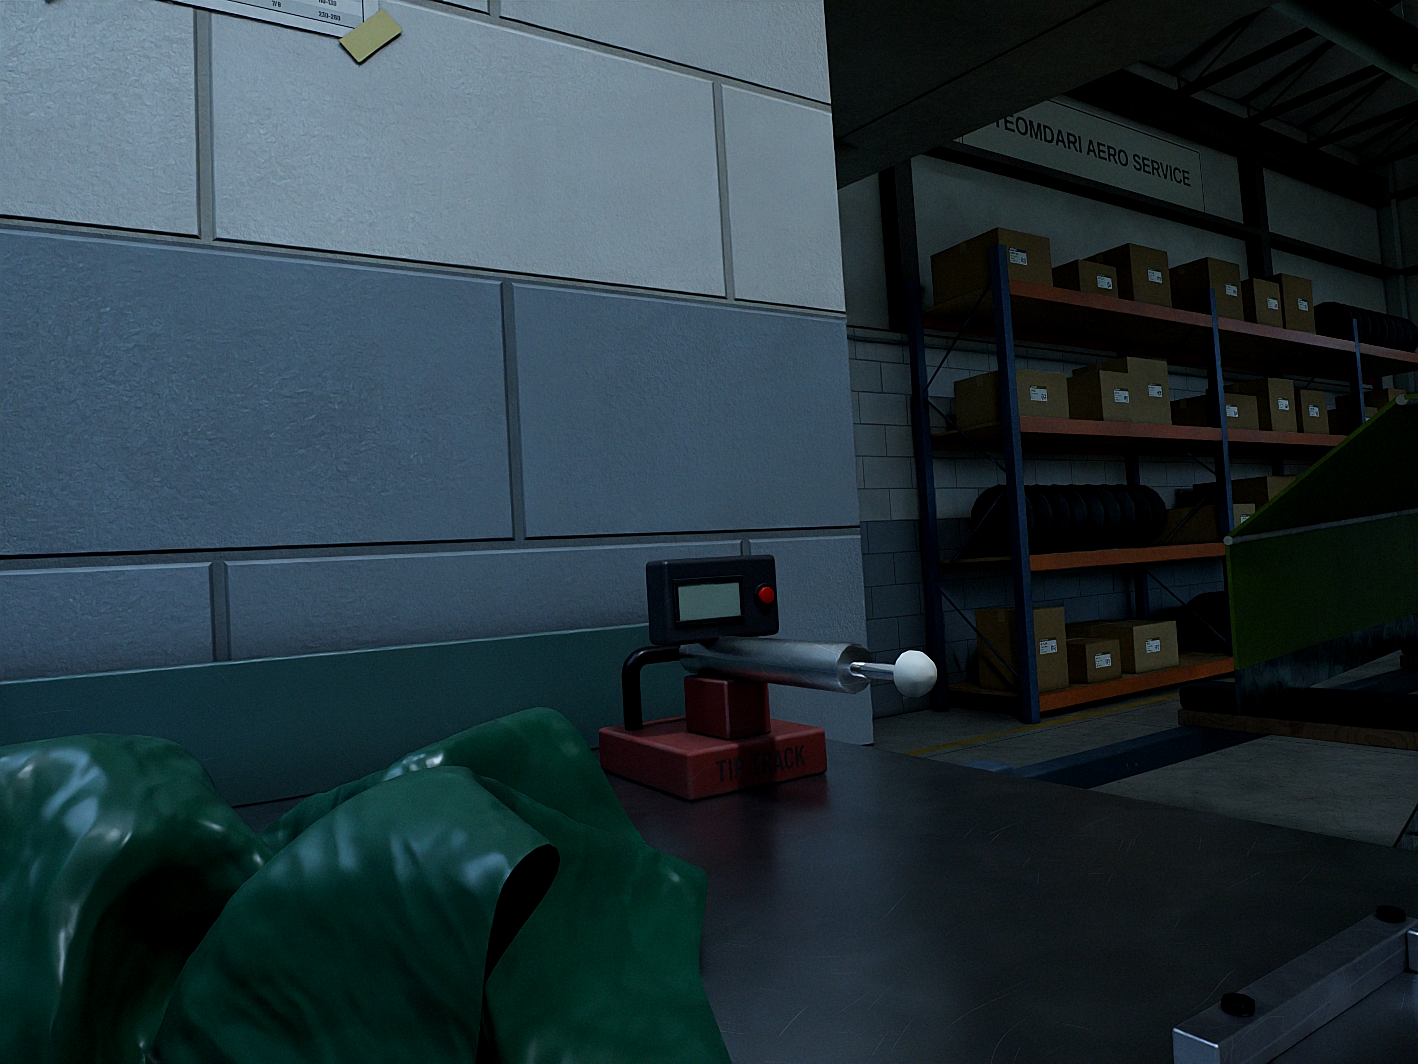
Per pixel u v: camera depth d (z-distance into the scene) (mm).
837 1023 258
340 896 205
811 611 832
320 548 619
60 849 219
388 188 656
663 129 781
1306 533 1023
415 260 664
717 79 813
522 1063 229
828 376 859
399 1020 193
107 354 560
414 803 217
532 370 706
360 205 645
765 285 827
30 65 546
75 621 543
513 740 349
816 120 871
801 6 870
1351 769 3730
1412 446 938
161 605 567
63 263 550
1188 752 1014
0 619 524
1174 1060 220
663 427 763
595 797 363
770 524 814
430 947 191
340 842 212
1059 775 898
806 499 837
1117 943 297
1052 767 900
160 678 546
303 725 586
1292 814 3191
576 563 716
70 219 553
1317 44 7967
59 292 548
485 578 677
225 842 239
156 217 578
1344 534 1114
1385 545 1230
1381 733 883
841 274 875
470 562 672
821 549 842
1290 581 980
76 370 551
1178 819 426
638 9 775
